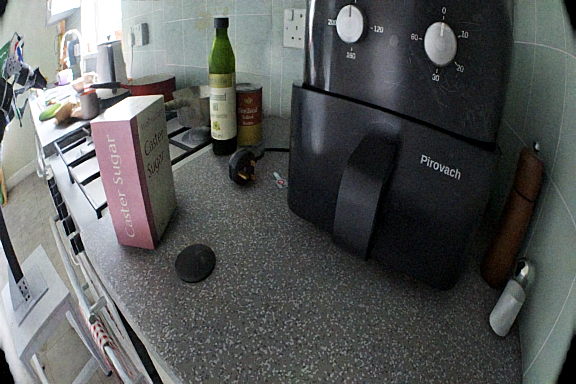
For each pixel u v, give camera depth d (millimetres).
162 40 965
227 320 249
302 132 304
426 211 236
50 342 861
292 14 604
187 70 934
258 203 418
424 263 252
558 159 179
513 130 357
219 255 321
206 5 783
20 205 1690
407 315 257
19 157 1976
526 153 217
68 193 464
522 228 231
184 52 913
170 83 796
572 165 137
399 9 196
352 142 268
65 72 1551
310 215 335
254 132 581
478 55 166
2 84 296
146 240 308
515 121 349
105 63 807
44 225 1571
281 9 656
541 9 194
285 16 619
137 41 1012
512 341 200
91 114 753
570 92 134
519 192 234
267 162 535
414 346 226
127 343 487
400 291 285
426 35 179
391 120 234
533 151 214
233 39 773
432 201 229
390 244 273
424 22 186
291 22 616
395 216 260
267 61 735
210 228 361
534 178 206
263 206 412
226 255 322
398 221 259
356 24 214
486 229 380
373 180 201
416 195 239
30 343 450
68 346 906
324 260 326
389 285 293
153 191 311
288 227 375
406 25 197
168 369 205
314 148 300
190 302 260
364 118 251
